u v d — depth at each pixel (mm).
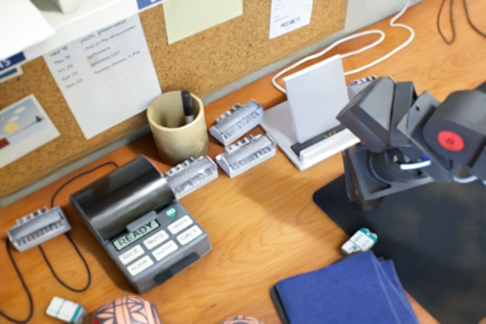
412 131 576
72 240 820
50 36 378
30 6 395
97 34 702
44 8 407
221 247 809
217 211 844
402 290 754
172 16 754
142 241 753
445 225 815
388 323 716
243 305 756
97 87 770
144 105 854
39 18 386
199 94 917
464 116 529
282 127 923
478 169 536
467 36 1061
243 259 797
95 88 769
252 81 1004
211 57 864
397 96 597
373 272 757
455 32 1061
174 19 760
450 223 817
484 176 537
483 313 732
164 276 748
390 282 755
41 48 399
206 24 803
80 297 766
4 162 767
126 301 688
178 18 763
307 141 896
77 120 793
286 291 741
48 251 809
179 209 782
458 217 822
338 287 749
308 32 960
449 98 557
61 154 827
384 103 596
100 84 769
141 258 738
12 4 398
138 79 806
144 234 759
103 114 816
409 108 583
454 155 561
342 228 818
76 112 781
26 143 766
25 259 802
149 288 762
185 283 777
